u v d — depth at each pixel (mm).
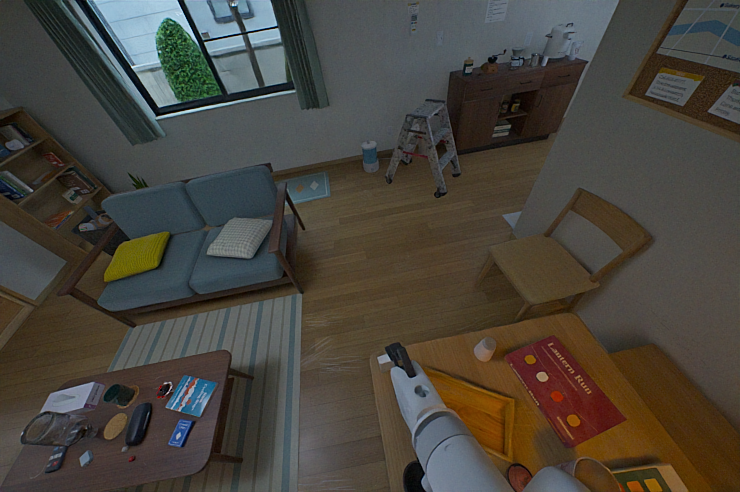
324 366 1564
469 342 886
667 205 981
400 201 2577
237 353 1681
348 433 1319
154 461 993
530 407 740
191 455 994
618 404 719
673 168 938
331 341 1667
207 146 2838
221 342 1749
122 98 2296
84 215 2720
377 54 2456
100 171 2834
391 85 2684
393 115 2924
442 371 834
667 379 974
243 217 1979
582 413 690
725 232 832
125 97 2283
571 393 724
